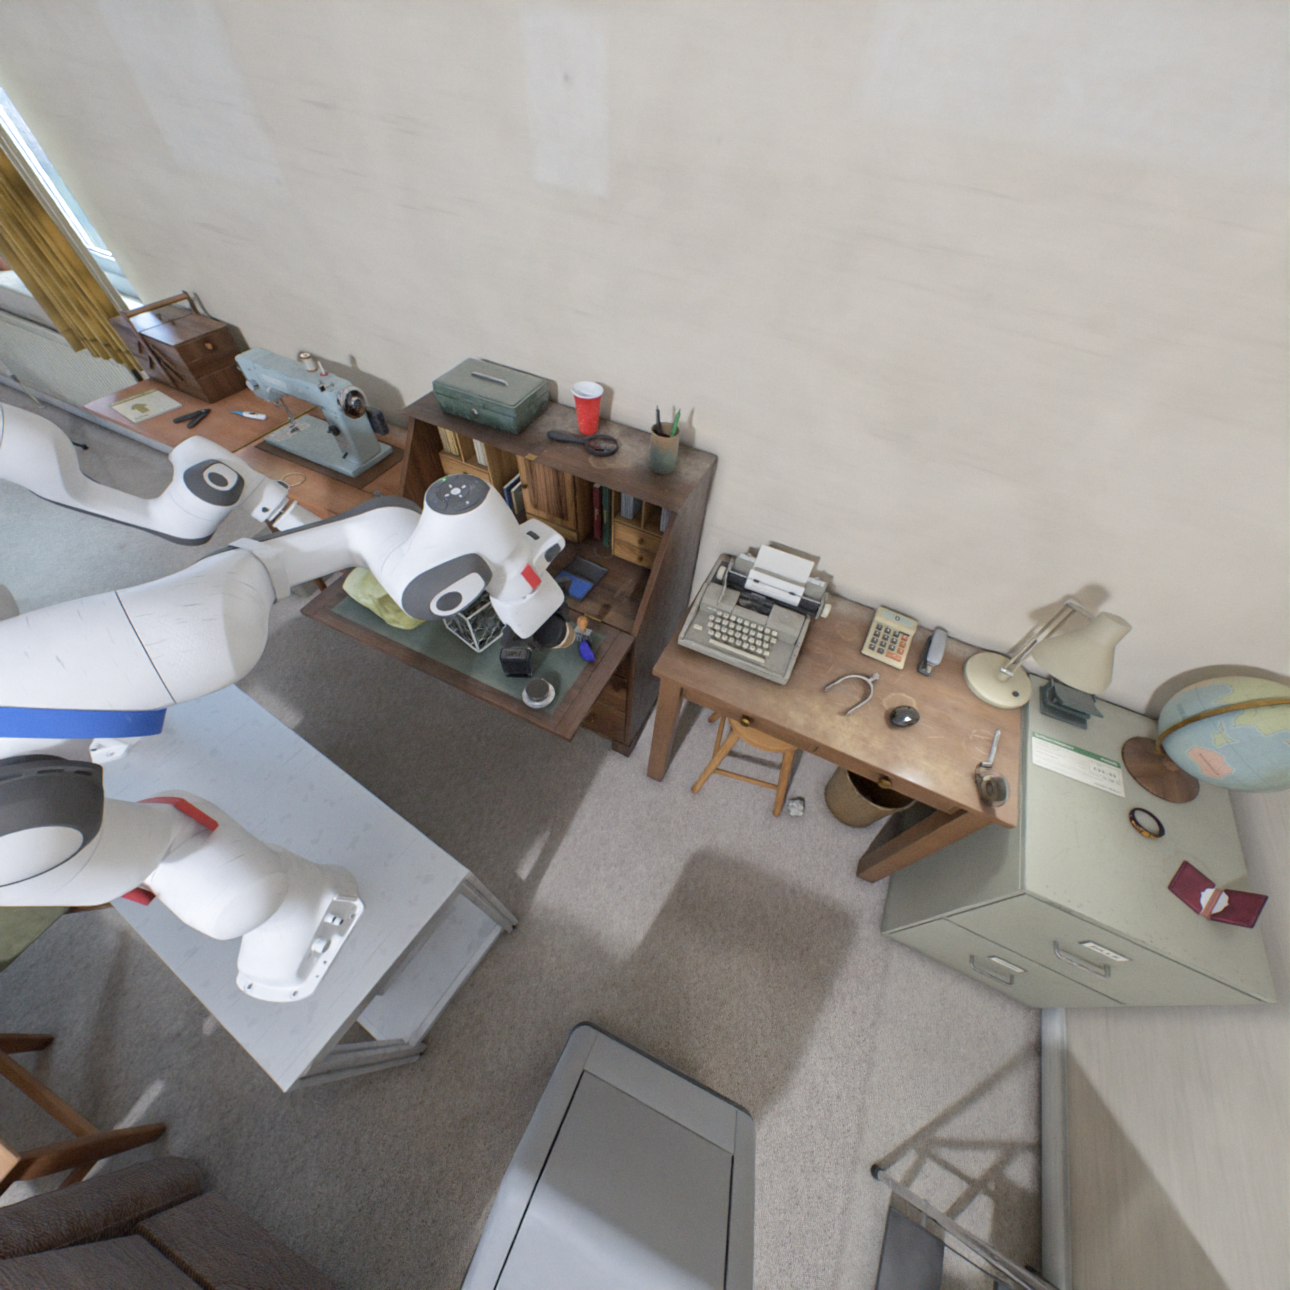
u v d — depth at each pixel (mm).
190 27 1135
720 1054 1420
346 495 1548
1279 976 1023
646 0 812
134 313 1619
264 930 832
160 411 1720
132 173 1500
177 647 430
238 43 1117
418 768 1837
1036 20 676
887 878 1736
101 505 893
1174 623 1162
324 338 1653
